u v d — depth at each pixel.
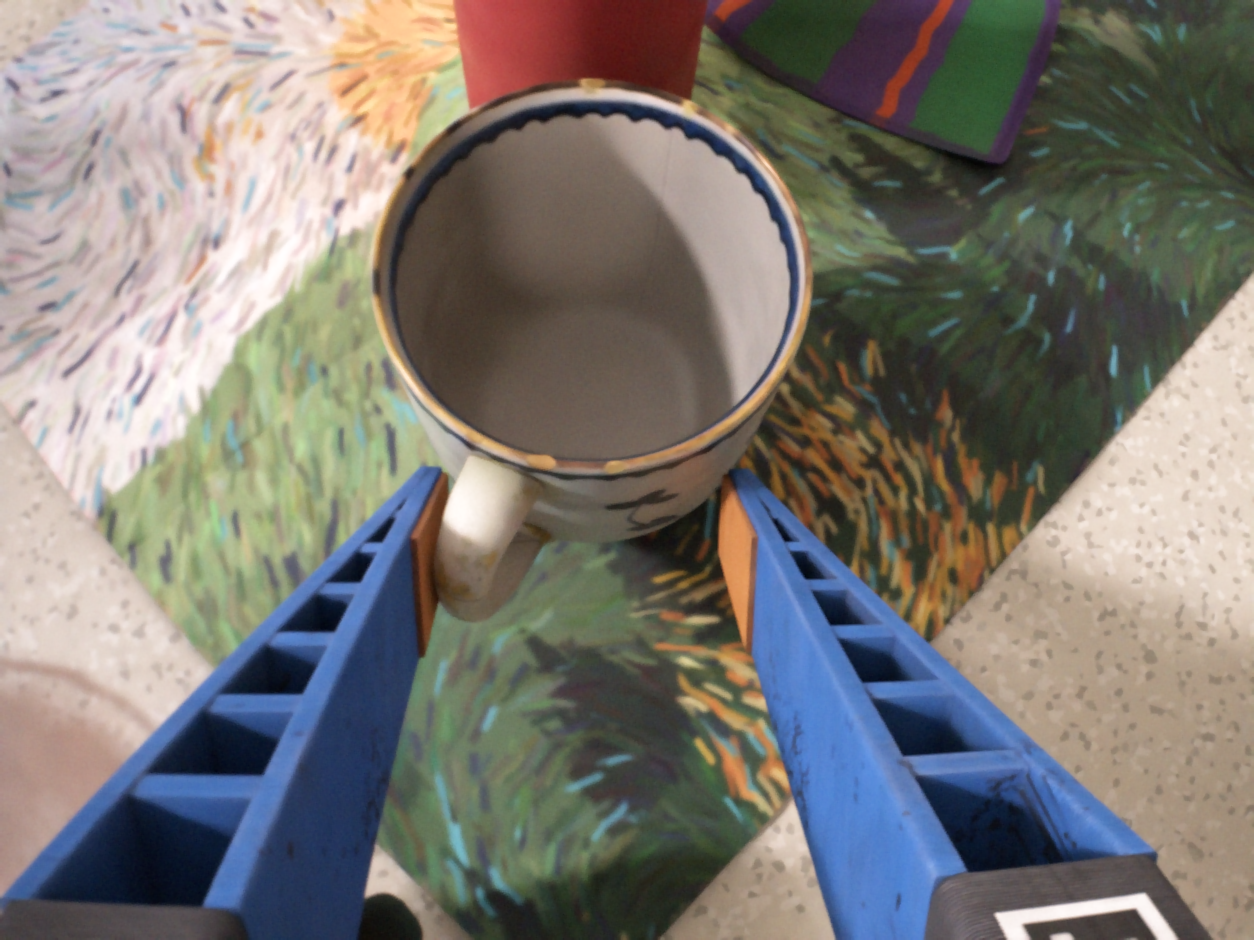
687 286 0.223
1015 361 0.267
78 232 0.212
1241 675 0.264
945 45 0.282
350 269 0.228
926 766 0.094
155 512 0.204
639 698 0.223
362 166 0.235
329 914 0.088
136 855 0.075
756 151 0.172
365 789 0.107
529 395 0.223
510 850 0.208
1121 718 0.253
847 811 0.102
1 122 0.212
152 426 0.208
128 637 0.199
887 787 0.089
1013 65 0.288
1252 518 0.276
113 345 0.209
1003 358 0.266
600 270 0.224
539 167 0.184
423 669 0.213
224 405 0.213
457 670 0.214
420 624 0.145
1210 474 0.276
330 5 0.243
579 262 0.221
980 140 0.279
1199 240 0.293
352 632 0.108
